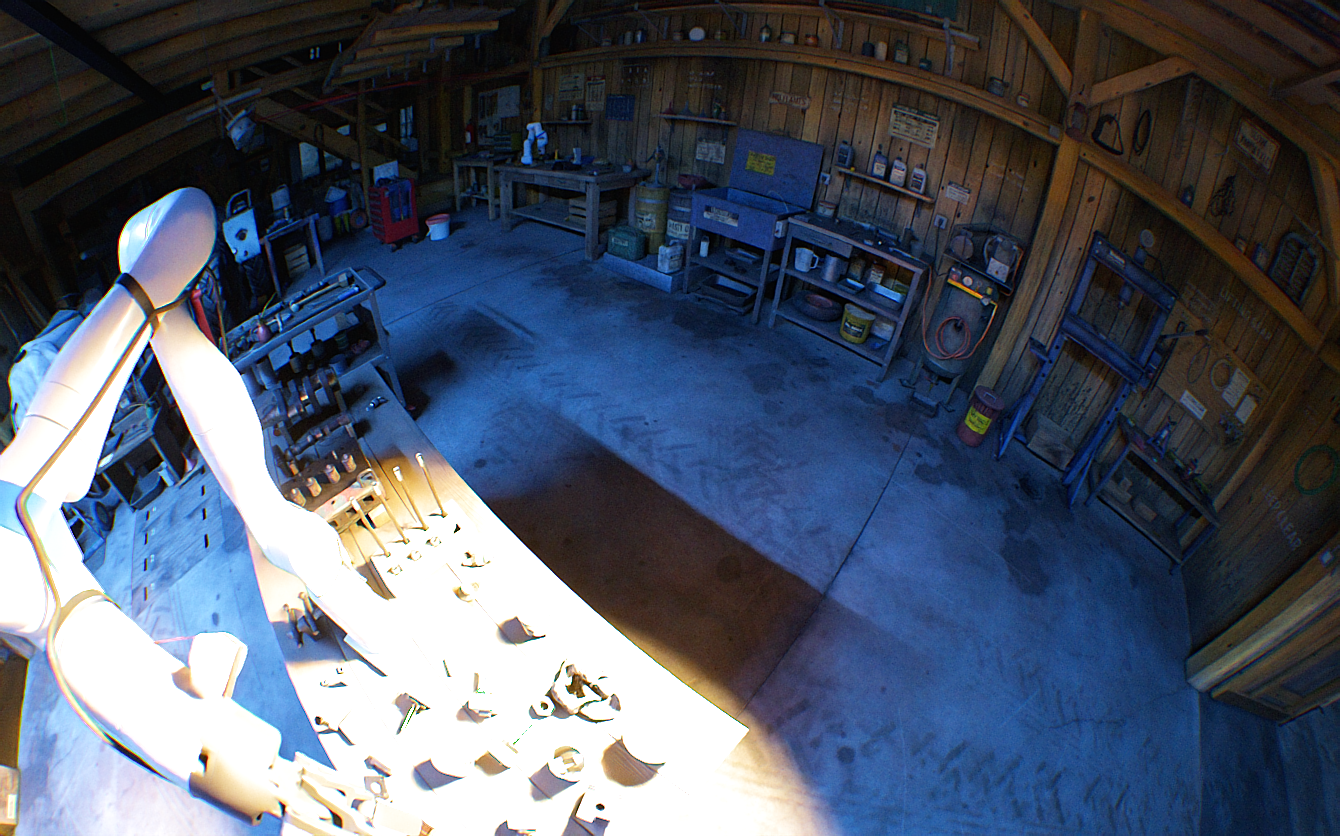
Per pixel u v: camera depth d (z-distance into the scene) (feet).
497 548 2.632
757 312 10.584
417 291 11.183
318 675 1.677
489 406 7.615
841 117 8.232
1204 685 2.635
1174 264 4.128
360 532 2.512
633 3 8.551
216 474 0.909
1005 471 7.590
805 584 5.546
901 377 9.768
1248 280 2.407
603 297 11.196
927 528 6.371
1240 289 2.778
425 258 13.302
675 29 9.034
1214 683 2.414
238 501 1.053
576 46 11.161
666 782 1.689
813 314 10.091
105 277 5.505
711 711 2.011
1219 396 4.017
